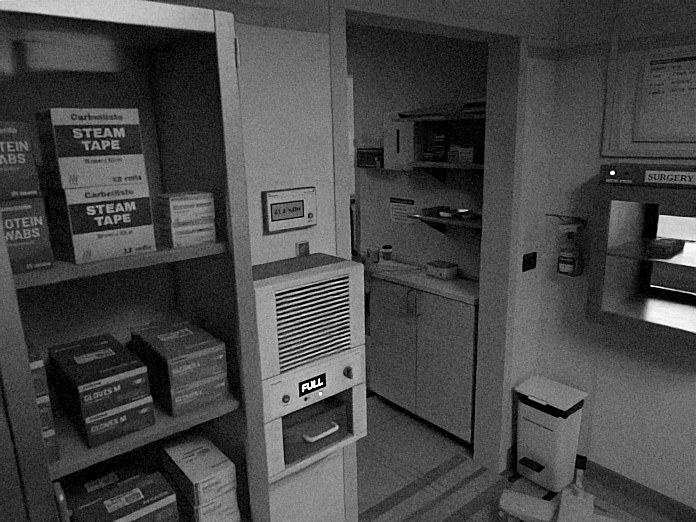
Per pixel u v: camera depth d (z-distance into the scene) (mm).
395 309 3090
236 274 1036
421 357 2988
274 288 1324
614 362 2413
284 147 1544
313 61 1557
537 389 2530
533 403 2497
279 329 1430
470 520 2369
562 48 2348
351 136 5930
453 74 2829
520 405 2563
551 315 2623
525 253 2490
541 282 2632
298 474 1802
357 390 1580
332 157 1663
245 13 1390
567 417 2406
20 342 813
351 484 1973
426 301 2879
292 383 1414
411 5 1756
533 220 2485
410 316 3000
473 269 2954
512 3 2107
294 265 1506
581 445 2619
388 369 3237
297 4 1491
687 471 2247
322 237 1692
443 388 2895
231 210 1005
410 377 3091
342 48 1608
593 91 2276
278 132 1523
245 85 1432
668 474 2312
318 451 1533
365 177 3528
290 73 1515
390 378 3237
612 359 2418
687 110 2009
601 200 2140
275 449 1416
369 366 3503
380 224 3494
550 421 2446
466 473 2693
